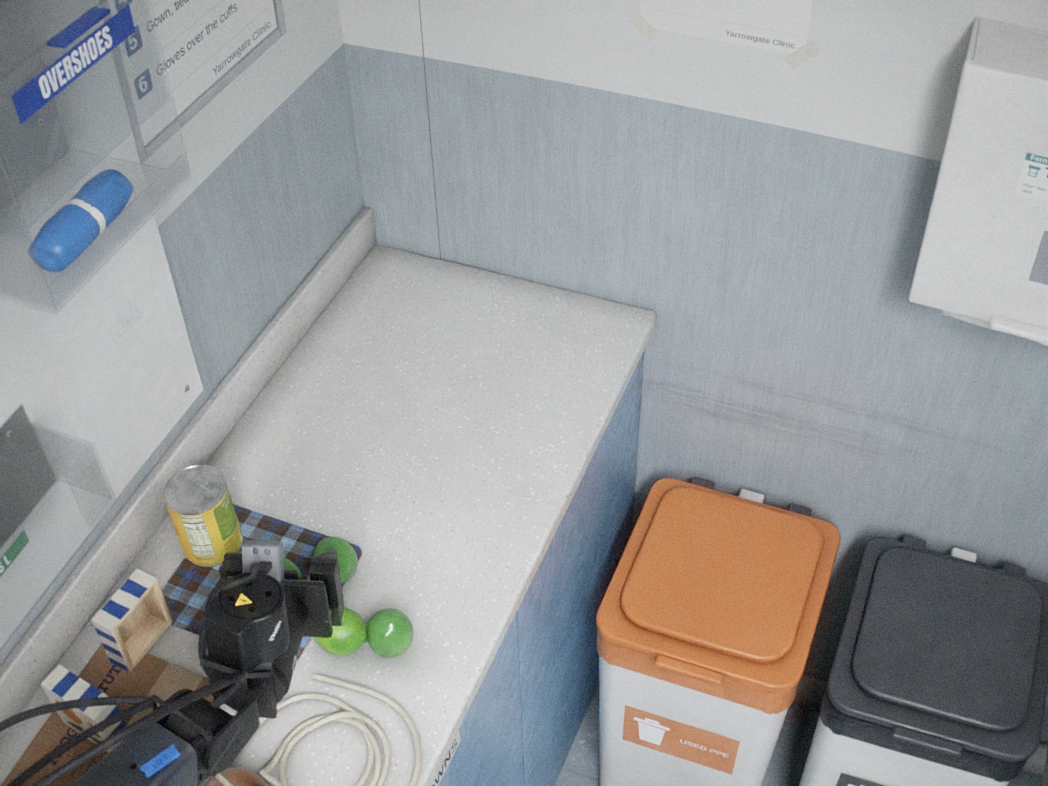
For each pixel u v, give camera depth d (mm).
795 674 1654
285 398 1644
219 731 1009
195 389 1496
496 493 1517
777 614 1709
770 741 1782
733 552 1790
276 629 1035
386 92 1674
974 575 1745
